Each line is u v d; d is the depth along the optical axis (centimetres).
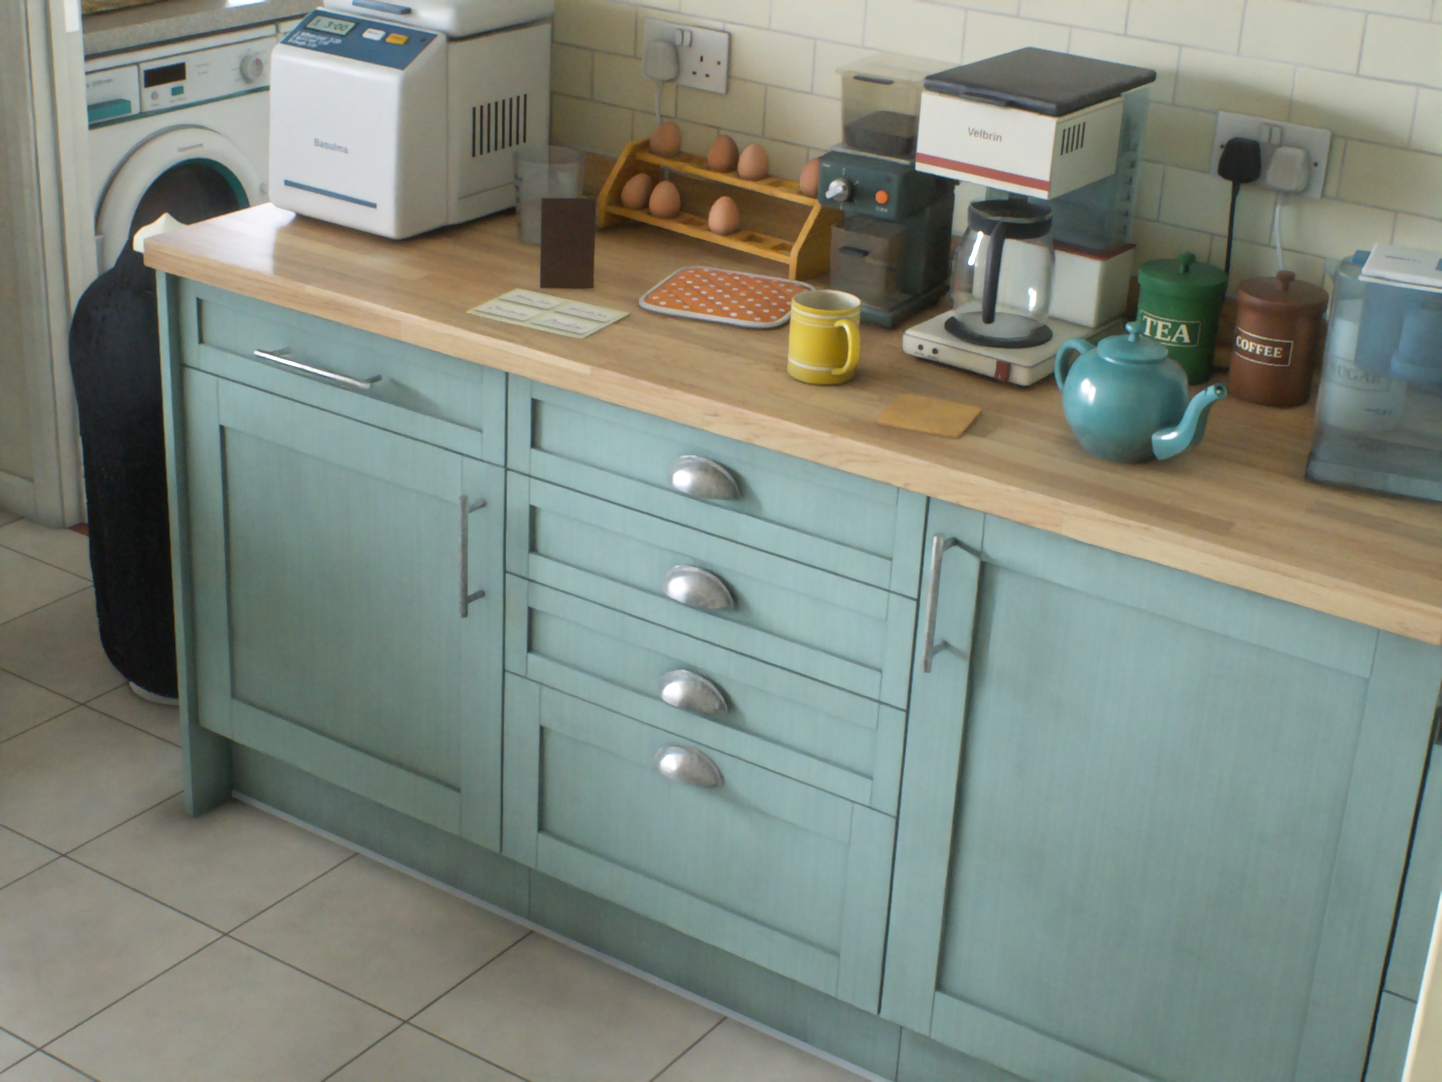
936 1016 276.9
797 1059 298.1
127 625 367.0
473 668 302.9
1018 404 265.5
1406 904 236.2
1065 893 261.2
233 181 464.0
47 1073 287.5
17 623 400.4
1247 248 284.3
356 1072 290.9
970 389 269.3
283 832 342.3
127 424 349.6
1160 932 255.5
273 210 321.8
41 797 347.8
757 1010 302.6
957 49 298.0
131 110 436.2
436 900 327.7
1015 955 268.1
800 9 309.3
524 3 316.0
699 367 271.4
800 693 272.8
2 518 440.6
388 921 322.3
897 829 271.8
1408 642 226.8
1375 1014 243.2
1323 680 234.3
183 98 450.1
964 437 254.9
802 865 282.3
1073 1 286.8
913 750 265.9
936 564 250.5
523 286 296.2
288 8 461.1
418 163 306.5
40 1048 292.0
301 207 315.3
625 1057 296.6
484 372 284.9
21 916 318.7
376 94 302.4
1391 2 264.7
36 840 336.7
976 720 260.5
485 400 286.3
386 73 301.0
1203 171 284.3
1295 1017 249.1
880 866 274.3
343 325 296.2
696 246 316.5
